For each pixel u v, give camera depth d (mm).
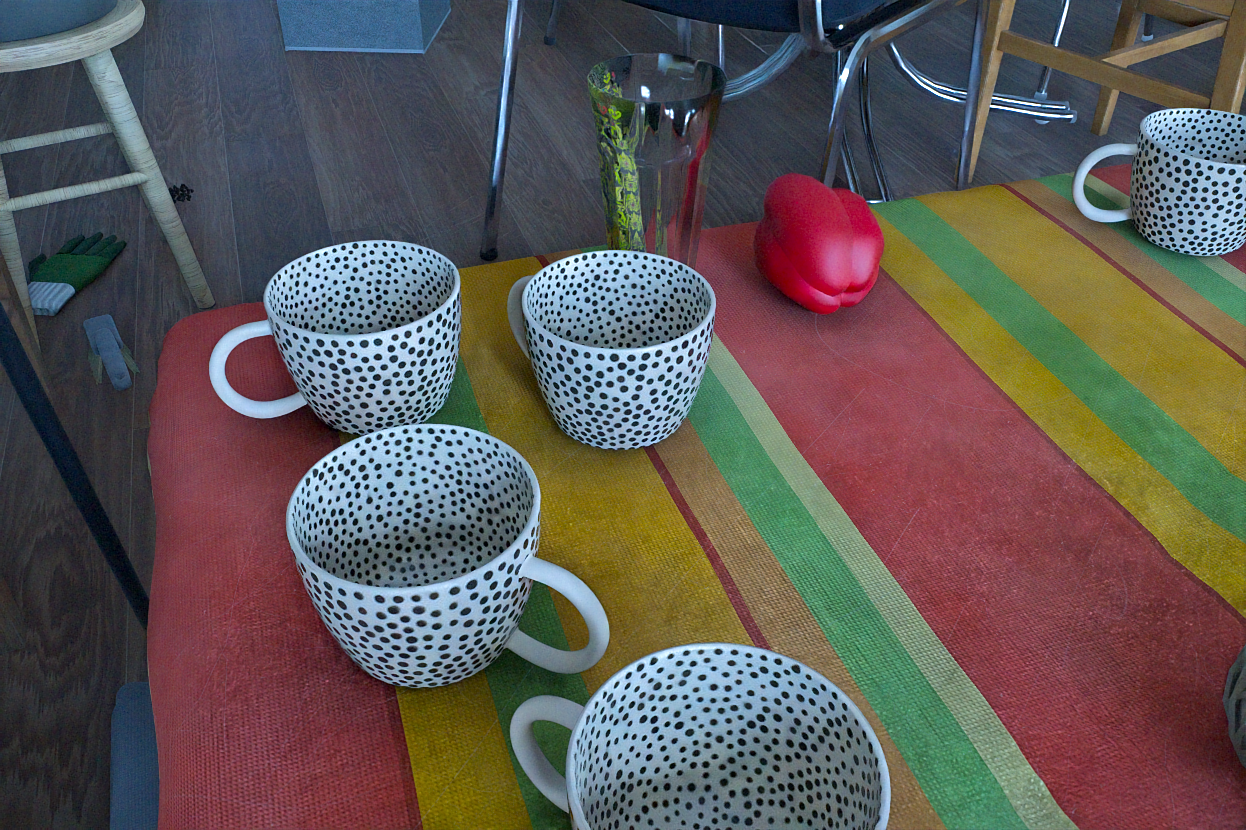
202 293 1524
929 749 431
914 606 495
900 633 481
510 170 1914
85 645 1053
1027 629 485
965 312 697
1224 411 621
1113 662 472
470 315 683
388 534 489
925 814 408
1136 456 589
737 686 383
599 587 499
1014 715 446
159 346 1466
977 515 548
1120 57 1654
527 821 404
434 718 440
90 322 1401
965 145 1618
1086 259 751
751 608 491
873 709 447
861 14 1263
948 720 443
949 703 450
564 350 526
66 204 1799
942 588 505
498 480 473
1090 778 423
